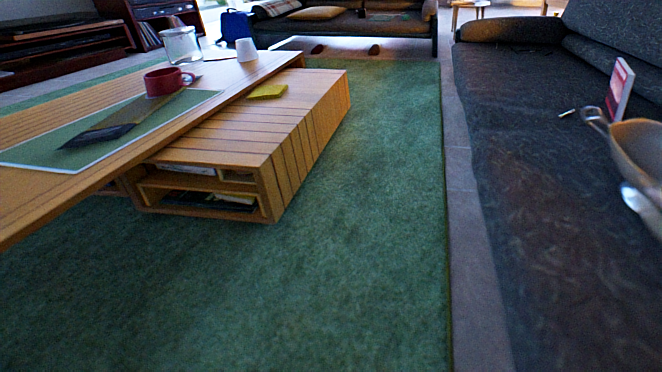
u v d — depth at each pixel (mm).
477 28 1099
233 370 358
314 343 385
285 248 516
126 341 389
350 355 373
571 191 382
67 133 542
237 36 2022
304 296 439
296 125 610
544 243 311
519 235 322
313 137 696
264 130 590
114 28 1639
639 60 729
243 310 422
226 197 561
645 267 285
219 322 407
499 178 411
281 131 586
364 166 730
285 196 568
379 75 1365
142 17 1763
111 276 469
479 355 376
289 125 609
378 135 869
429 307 424
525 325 246
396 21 1668
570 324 240
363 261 492
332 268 481
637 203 352
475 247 523
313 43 2000
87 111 631
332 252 508
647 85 616
